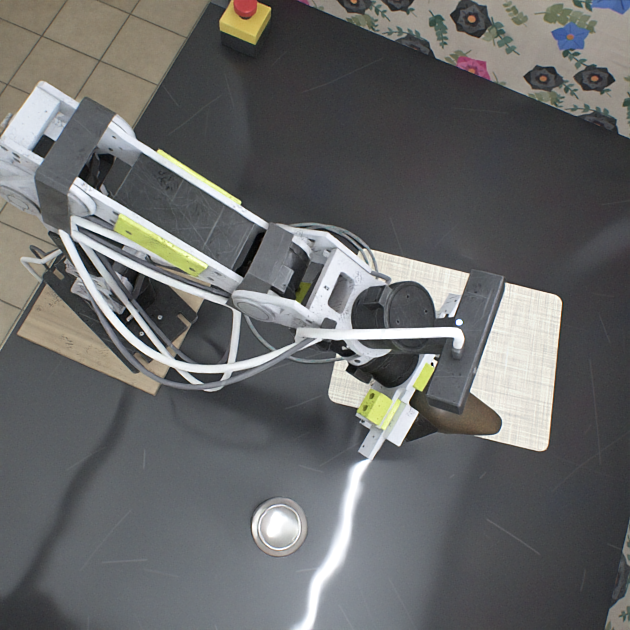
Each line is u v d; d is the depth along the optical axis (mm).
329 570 848
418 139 1065
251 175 1014
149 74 1889
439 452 910
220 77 1064
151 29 1937
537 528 892
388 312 508
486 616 850
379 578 851
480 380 947
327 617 830
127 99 1856
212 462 875
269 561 844
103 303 570
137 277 774
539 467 918
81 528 834
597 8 913
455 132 1077
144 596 817
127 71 1884
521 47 1027
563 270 1018
